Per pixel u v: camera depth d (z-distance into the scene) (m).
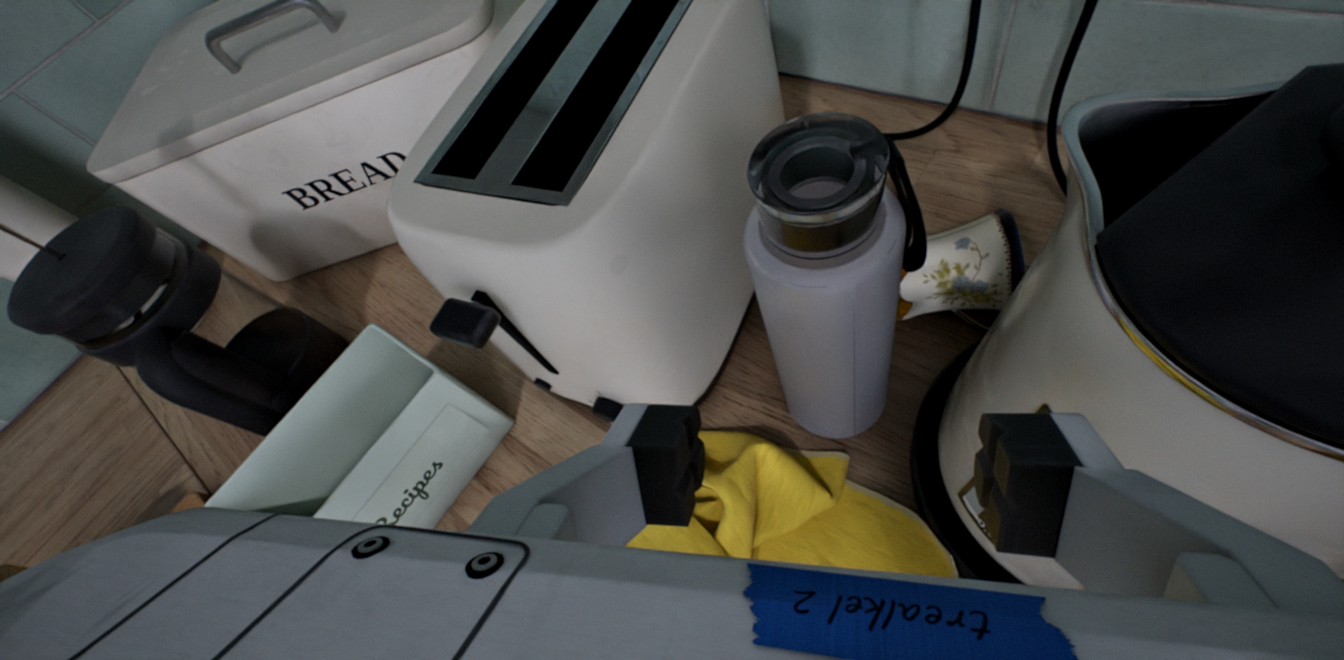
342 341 0.515
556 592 0.057
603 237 0.249
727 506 0.320
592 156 0.262
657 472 0.098
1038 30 0.379
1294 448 0.124
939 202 0.425
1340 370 0.116
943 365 0.364
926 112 0.471
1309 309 0.122
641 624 0.052
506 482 0.411
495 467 0.419
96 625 0.060
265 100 0.439
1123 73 0.371
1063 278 0.169
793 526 0.332
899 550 0.319
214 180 0.483
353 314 0.547
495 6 0.443
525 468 0.412
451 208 0.274
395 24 0.436
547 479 0.088
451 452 0.390
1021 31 0.386
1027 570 0.254
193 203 0.499
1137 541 0.072
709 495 0.349
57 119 0.553
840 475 0.339
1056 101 0.362
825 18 0.465
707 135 0.294
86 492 0.528
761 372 0.397
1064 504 0.082
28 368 0.607
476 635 0.053
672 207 0.278
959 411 0.268
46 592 0.065
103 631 0.060
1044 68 0.397
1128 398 0.151
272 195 0.506
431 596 0.058
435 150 0.332
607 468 0.093
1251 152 0.144
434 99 0.454
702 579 0.057
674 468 0.096
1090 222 0.156
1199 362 0.128
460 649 0.052
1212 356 0.126
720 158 0.312
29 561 0.505
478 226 0.262
